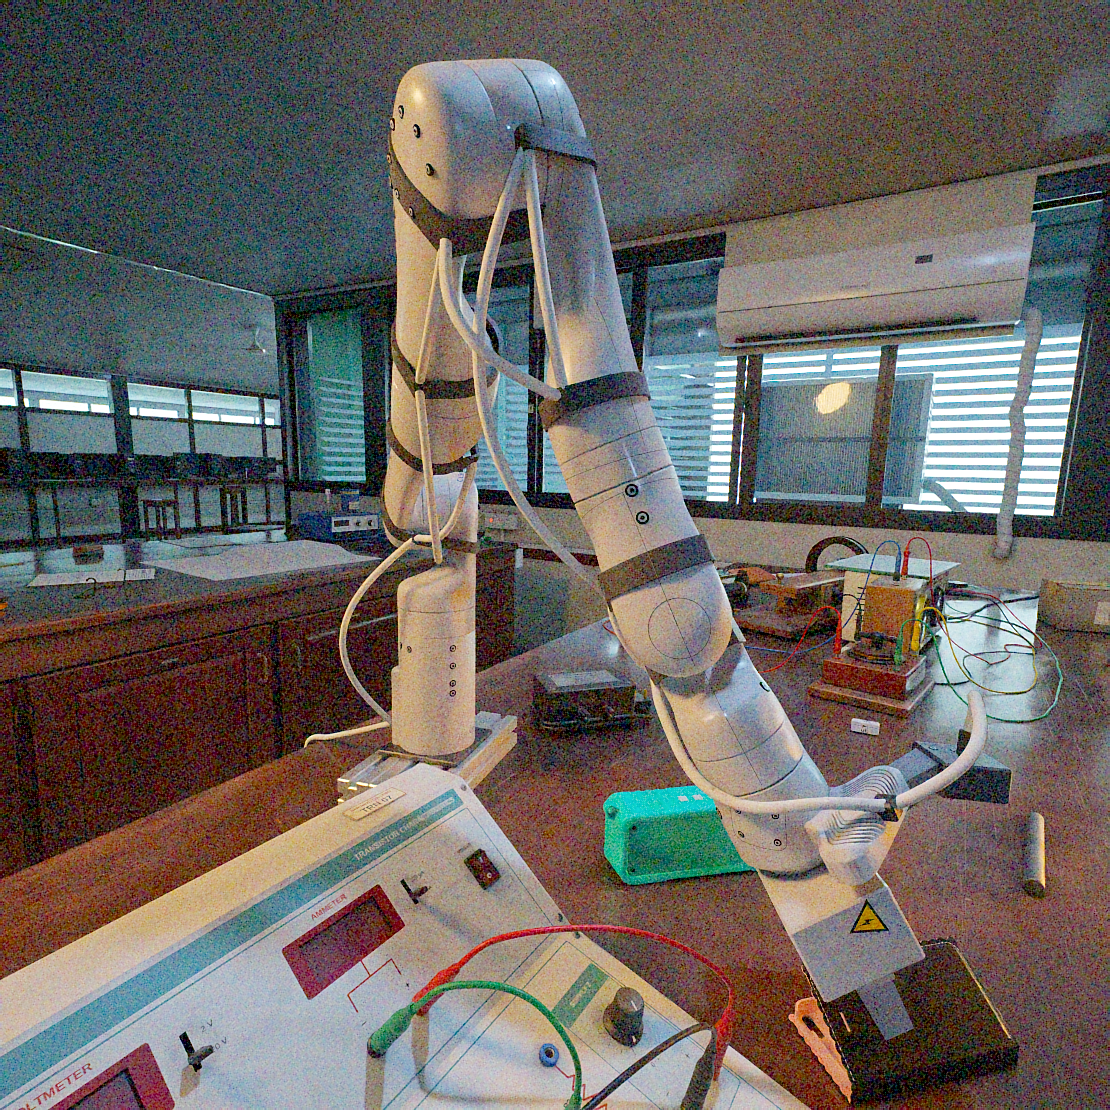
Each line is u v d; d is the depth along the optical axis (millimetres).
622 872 619
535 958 426
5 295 6689
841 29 2122
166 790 1812
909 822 751
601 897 607
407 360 527
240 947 345
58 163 3525
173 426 10157
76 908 589
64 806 1610
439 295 433
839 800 392
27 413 8632
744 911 594
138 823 719
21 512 8660
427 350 478
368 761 776
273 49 2503
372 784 722
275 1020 330
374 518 3174
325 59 2512
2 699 1485
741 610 1670
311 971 354
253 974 339
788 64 2272
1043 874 644
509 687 1152
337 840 417
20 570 2170
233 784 802
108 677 1659
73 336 7892
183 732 1834
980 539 2893
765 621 1559
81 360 8688
